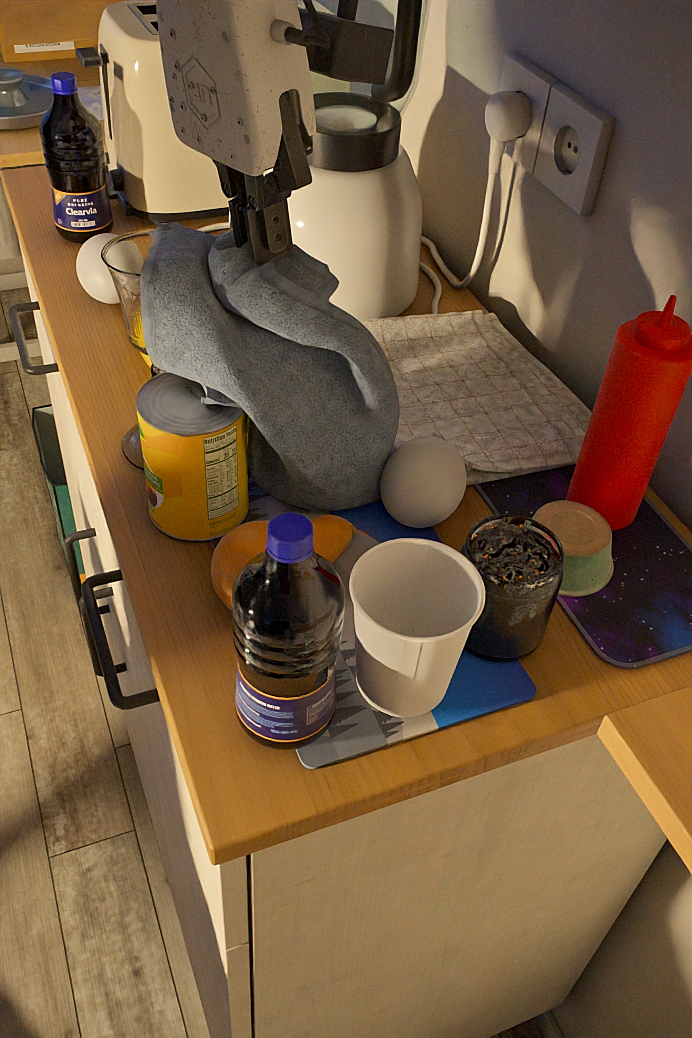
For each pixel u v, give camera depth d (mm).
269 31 502
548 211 835
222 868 556
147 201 1011
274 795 541
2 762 1494
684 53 643
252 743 565
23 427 2101
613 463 670
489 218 885
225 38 504
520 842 713
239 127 534
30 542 1846
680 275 695
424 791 567
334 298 864
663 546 707
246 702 534
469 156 941
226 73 517
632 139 711
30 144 1453
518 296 913
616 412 645
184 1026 1231
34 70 1680
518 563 584
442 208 1019
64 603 1739
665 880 898
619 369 628
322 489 666
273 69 513
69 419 994
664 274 711
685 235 681
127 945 1301
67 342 860
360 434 663
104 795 1463
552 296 858
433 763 563
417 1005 910
